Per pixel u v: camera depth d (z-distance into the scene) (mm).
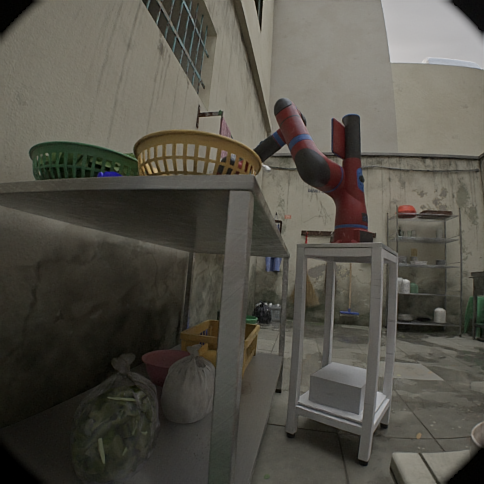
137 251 1168
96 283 930
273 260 4263
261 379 1109
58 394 756
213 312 2246
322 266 4101
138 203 474
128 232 895
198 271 1877
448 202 3837
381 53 4625
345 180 1163
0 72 535
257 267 4305
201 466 547
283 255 1388
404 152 4318
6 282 608
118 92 979
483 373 1734
